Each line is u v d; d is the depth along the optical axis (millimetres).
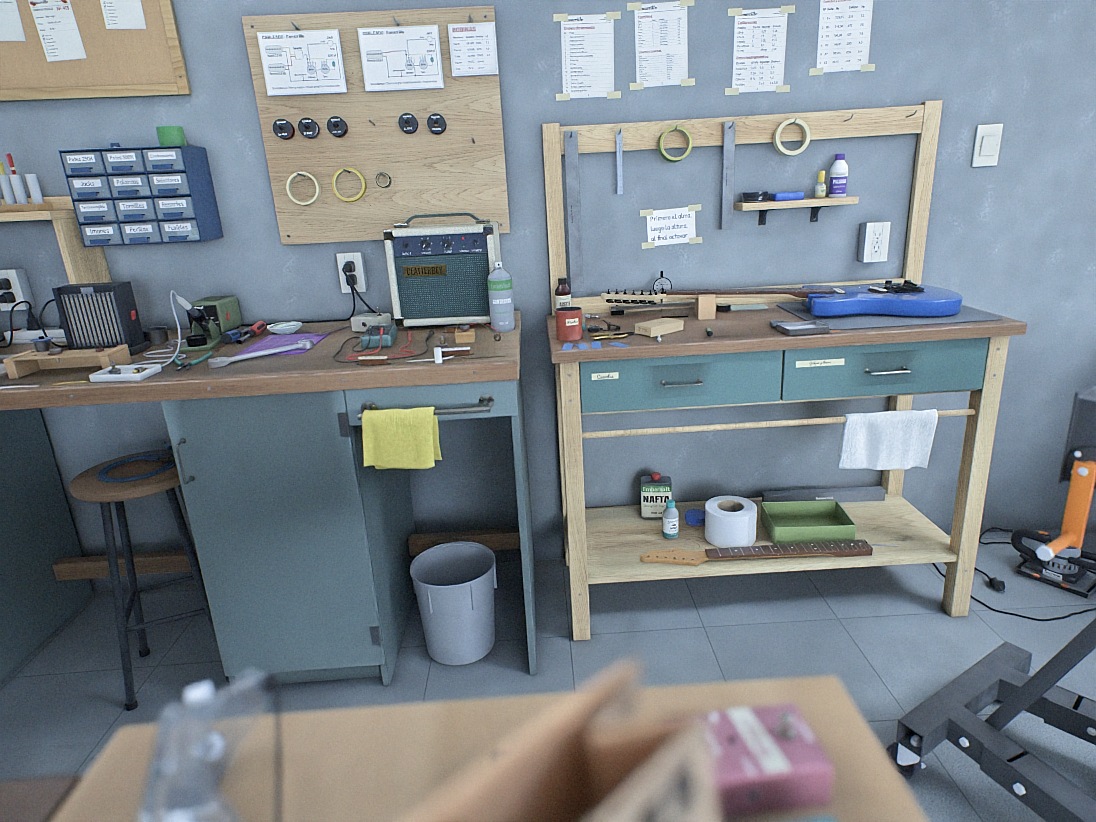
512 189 2104
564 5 1960
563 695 639
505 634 2102
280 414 1648
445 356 1676
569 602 2240
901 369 1834
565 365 1798
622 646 2021
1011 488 2476
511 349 1715
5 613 2057
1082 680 1815
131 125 2014
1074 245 2221
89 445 2302
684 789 237
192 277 2149
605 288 2206
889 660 1913
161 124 2016
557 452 2371
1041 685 1401
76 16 1919
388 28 1925
